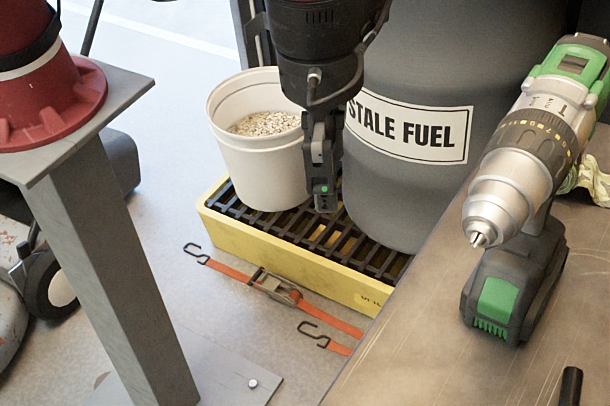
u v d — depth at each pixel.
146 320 1.246
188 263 1.833
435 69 1.221
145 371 1.298
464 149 1.346
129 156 1.944
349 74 0.568
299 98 0.581
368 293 1.575
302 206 1.736
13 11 0.785
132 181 1.987
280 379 1.547
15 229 1.699
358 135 1.448
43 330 1.717
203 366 1.589
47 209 1.016
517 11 1.151
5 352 1.581
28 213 1.945
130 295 1.180
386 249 1.649
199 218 1.950
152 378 1.327
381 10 0.562
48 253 1.634
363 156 1.470
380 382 0.573
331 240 1.821
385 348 0.595
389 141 1.382
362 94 1.354
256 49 2.135
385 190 1.490
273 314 1.691
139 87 0.935
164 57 2.568
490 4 1.128
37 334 1.710
